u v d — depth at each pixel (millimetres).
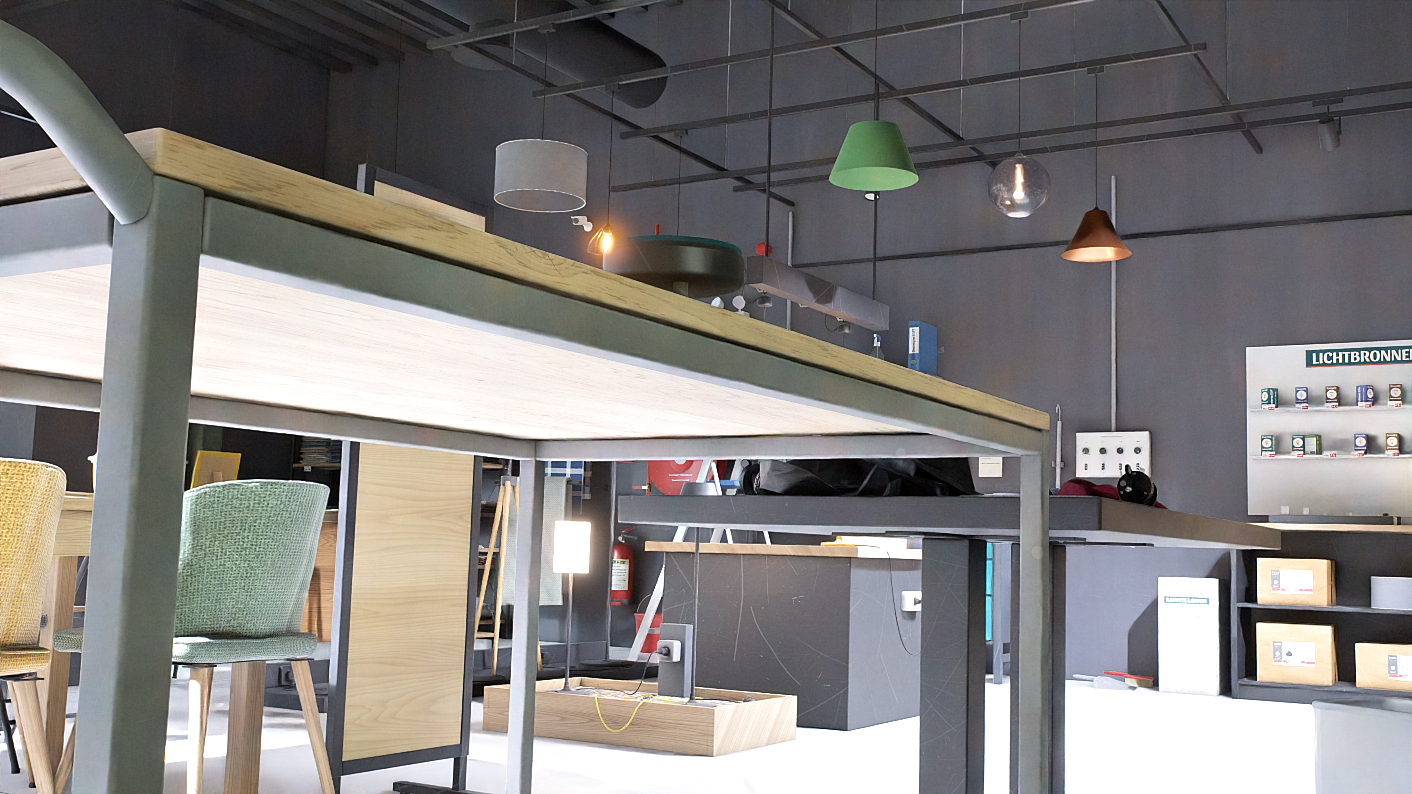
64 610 3903
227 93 11107
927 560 2190
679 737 4789
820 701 5583
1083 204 8523
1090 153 8534
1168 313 8193
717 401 1314
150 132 551
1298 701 7232
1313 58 7927
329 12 10583
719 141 9926
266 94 11446
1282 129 7973
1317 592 7263
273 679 5931
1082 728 5854
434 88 11400
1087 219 6485
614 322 812
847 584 5576
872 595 5746
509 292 731
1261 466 7824
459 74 11274
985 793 4145
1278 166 7963
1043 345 8558
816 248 9436
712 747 4719
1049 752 2481
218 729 5028
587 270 790
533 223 10719
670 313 864
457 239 697
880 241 9197
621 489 10044
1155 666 8022
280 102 11570
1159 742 5467
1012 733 2518
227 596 3025
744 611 5802
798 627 5667
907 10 9273
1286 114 7971
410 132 11486
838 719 5535
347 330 942
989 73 8927
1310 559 7297
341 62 11815
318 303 838
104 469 544
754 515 1912
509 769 1800
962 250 8882
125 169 537
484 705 5234
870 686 5705
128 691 530
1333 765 3173
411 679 3601
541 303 753
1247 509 7856
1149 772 4665
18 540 2547
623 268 1050
